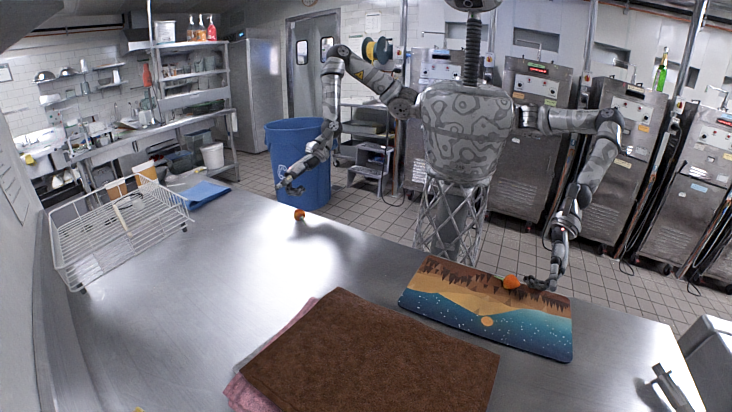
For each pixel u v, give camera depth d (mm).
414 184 2537
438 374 284
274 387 263
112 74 2824
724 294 1208
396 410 245
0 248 190
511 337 346
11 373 112
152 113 2009
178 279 438
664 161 1379
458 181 774
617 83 1286
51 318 222
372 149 2785
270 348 315
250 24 3831
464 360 298
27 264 258
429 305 413
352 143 3671
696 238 1248
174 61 3691
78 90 2445
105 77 2743
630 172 1453
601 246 1844
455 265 500
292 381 273
